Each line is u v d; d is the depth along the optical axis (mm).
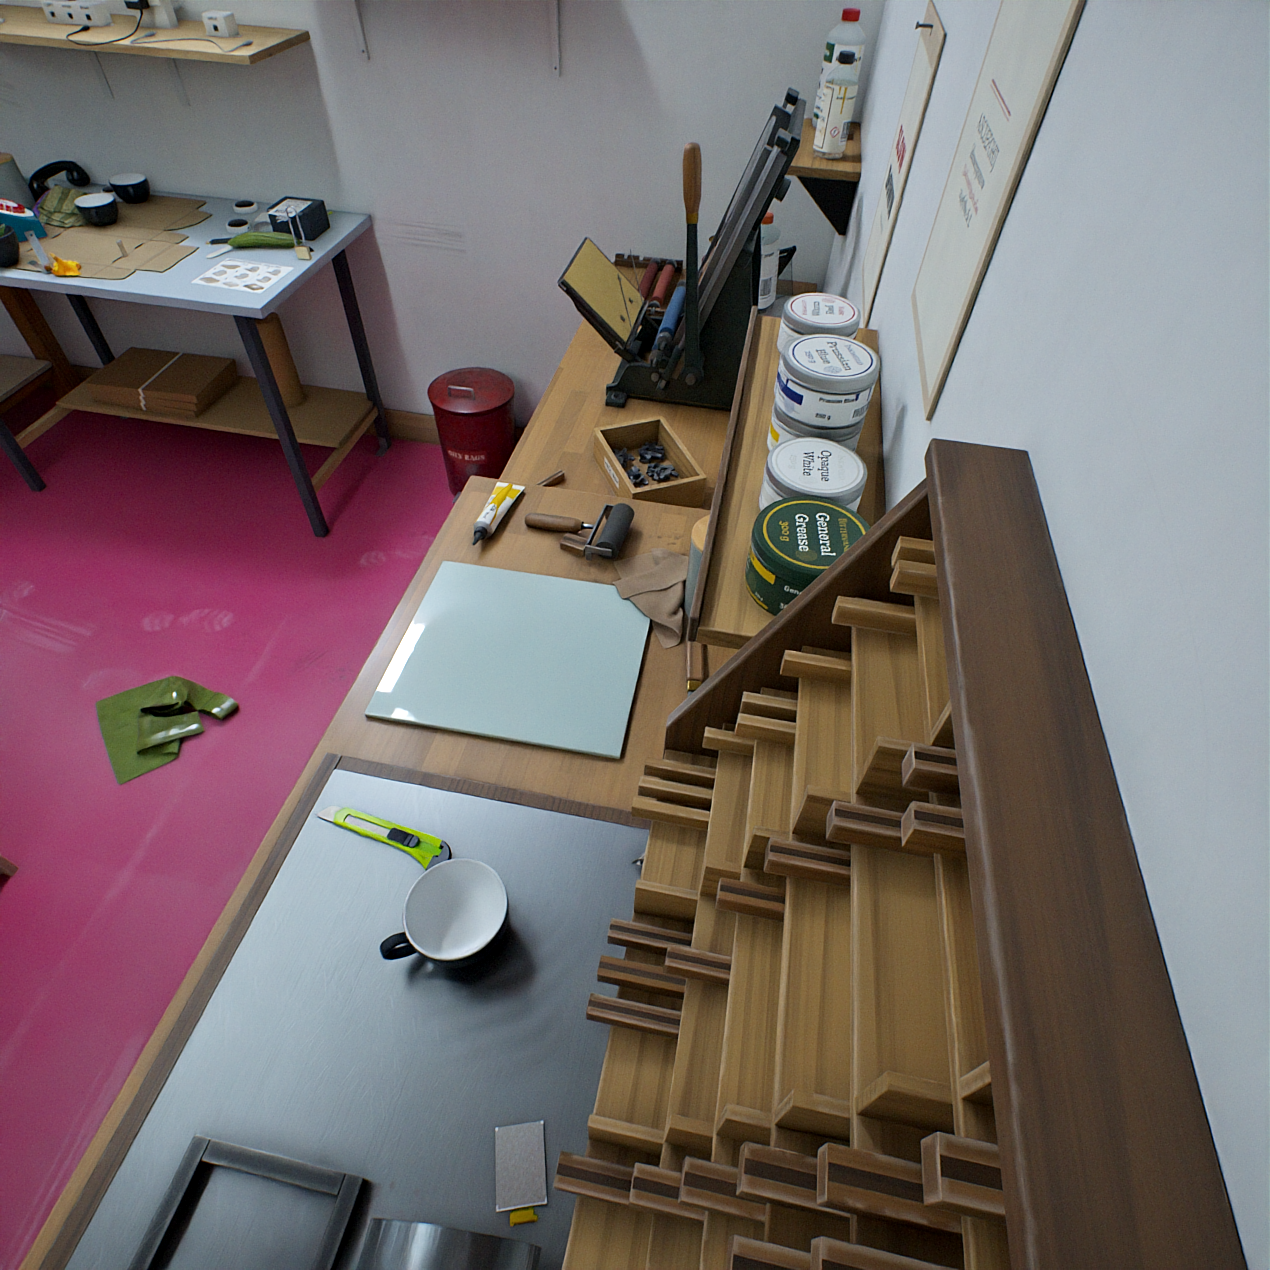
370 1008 740
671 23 1815
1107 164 353
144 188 2255
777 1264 283
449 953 768
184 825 1797
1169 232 286
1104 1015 208
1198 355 254
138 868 1723
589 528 1220
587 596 1133
